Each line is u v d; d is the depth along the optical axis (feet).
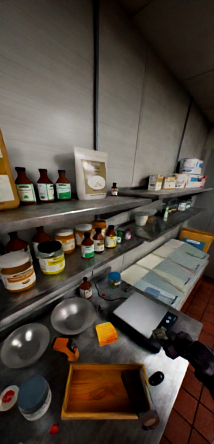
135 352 2.331
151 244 6.050
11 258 1.509
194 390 3.664
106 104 2.373
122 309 2.852
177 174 4.495
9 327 2.423
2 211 1.449
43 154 1.972
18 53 1.481
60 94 1.867
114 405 1.762
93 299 3.331
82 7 1.716
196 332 2.663
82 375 2.022
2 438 1.538
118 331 2.646
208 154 6.349
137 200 2.440
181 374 2.081
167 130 3.908
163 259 5.352
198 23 2.201
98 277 3.833
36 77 1.644
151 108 3.163
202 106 4.644
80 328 2.662
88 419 1.673
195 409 3.360
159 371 2.054
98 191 2.397
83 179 2.171
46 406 1.668
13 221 1.147
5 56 1.427
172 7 2.005
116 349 2.366
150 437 1.566
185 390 3.665
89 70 2.011
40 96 1.730
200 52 2.696
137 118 2.972
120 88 2.452
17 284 1.530
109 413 1.630
